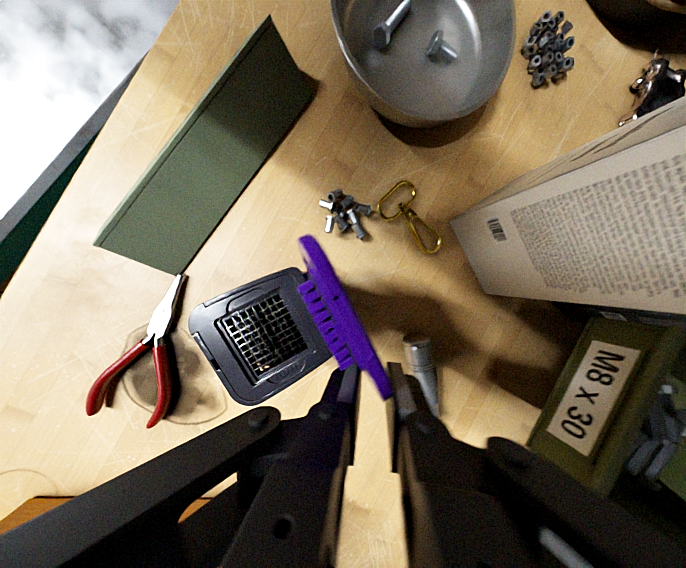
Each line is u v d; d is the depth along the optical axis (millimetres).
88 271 162
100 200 160
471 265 214
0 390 157
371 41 174
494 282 199
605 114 232
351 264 196
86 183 158
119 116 159
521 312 230
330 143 186
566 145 226
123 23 256
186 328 176
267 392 124
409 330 209
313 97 181
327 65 181
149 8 259
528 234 147
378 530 217
